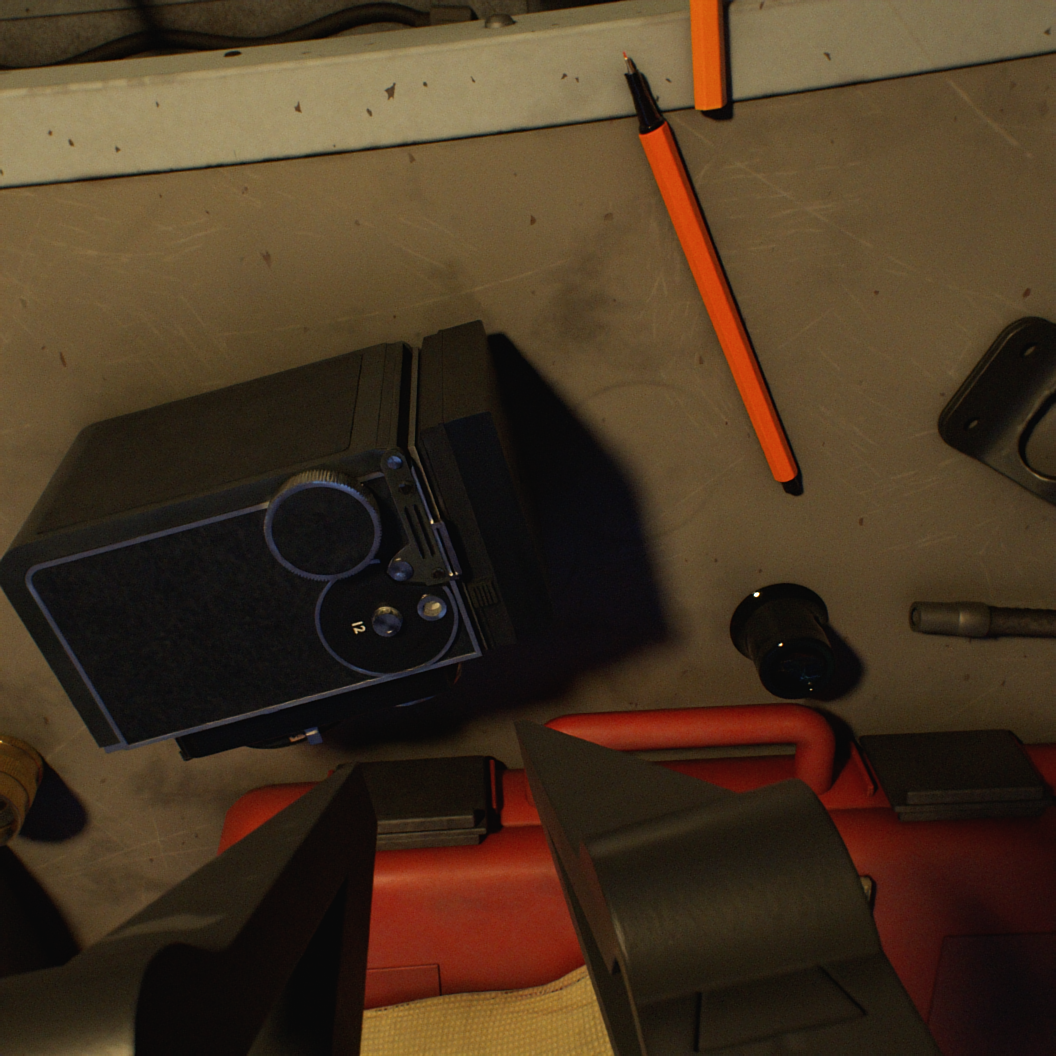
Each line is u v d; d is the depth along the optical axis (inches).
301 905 5.29
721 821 3.86
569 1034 17.46
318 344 15.38
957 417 16.31
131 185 14.26
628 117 14.27
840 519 17.23
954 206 15.04
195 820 19.29
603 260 15.06
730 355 15.55
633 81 13.80
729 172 14.63
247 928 4.67
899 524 17.33
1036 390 16.14
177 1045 3.95
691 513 17.01
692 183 14.66
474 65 13.83
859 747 19.43
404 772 18.34
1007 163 14.83
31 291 14.82
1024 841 17.60
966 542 17.56
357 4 41.84
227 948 4.46
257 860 5.35
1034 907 18.07
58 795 18.84
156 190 14.31
